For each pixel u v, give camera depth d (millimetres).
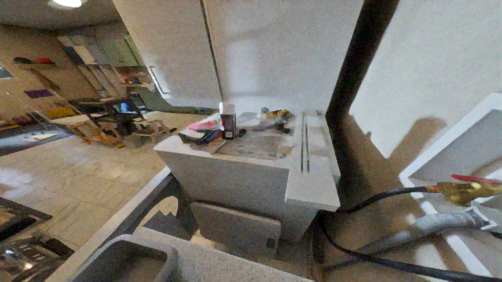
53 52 3862
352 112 875
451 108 300
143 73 3934
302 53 771
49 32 3746
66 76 4147
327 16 652
